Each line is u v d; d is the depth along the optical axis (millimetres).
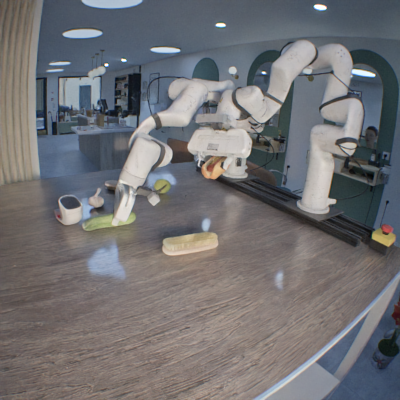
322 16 2129
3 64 1076
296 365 397
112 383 348
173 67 6016
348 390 1101
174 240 720
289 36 3192
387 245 731
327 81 843
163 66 6416
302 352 423
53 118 8974
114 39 3949
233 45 4247
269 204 1086
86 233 783
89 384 338
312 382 973
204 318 504
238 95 796
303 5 1955
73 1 1960
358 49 2495
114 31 3401
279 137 3578
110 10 2413
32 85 1284
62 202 785
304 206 972
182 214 959
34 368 339
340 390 1111
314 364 1069
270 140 3604
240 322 497
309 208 956
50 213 891
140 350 419
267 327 485
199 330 474
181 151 3200
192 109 868
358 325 1575
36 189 1108
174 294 566
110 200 1040
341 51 747
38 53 4349
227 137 804
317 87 3134
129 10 2473
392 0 1250
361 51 2471
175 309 523
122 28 3259
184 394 345
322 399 904
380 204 2702
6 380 299
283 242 806
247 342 450
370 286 598
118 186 789
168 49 4828
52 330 428
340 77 802
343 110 791
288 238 832
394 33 1911
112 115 5288
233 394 348
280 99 845
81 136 5966
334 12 1928
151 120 850
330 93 833
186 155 3175
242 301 555
